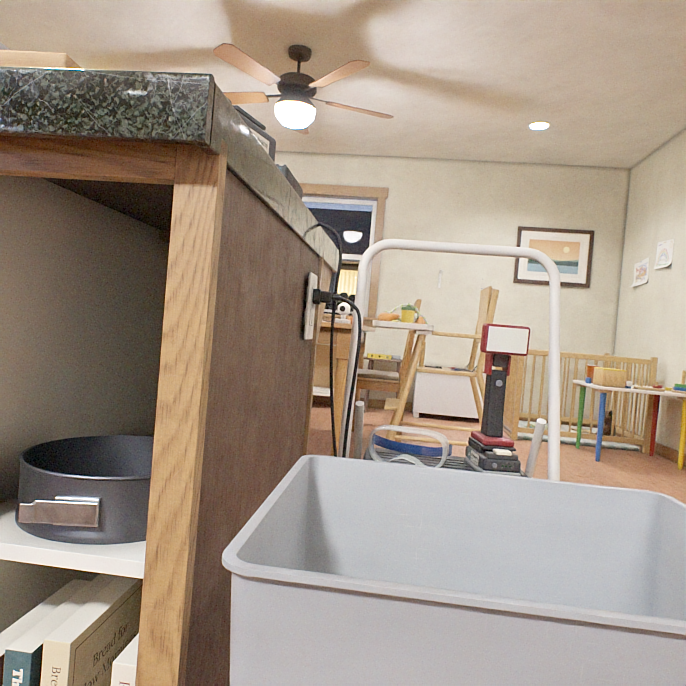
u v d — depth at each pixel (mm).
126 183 667
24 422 681
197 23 3267
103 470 742
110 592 647
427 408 4996
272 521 447
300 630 331
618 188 5192
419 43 3283
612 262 5203
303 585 329
